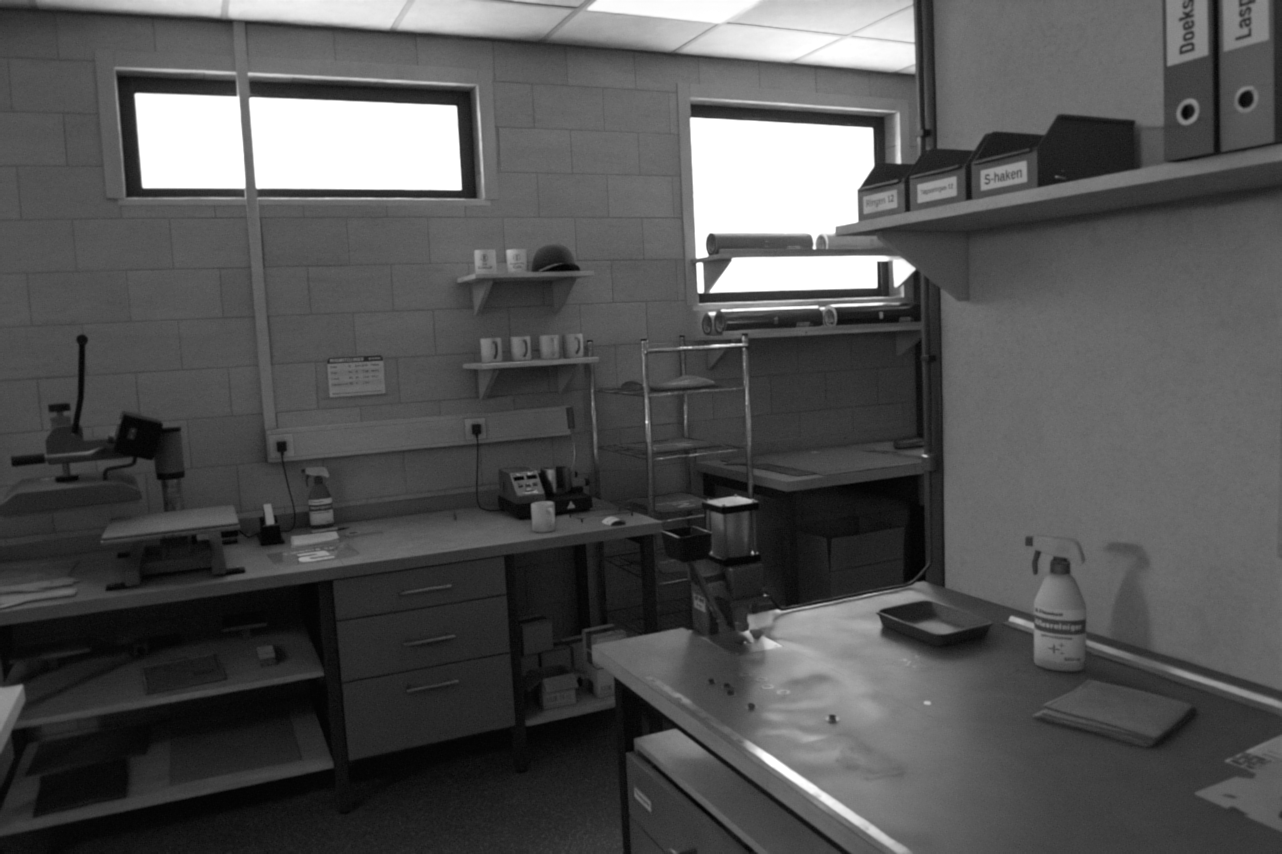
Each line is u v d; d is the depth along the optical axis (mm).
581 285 4120
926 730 1469
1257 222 1513
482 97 3870
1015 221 1899
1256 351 1534
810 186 4709
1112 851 1105
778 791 1342
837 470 3896
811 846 1495
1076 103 1803
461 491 3969
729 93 4333
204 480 3556
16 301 3259
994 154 1734
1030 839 1143
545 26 3744
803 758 1396
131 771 3077
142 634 3504
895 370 4852
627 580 4315
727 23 3801
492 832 2967
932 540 2273
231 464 3592
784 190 4649
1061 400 1901
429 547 3235
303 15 3456
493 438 3954
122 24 3328
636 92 4158
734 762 1451
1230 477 1594
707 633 1986
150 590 2812
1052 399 1921
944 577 2254
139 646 3296
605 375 4197
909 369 4889
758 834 1539
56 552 3348
